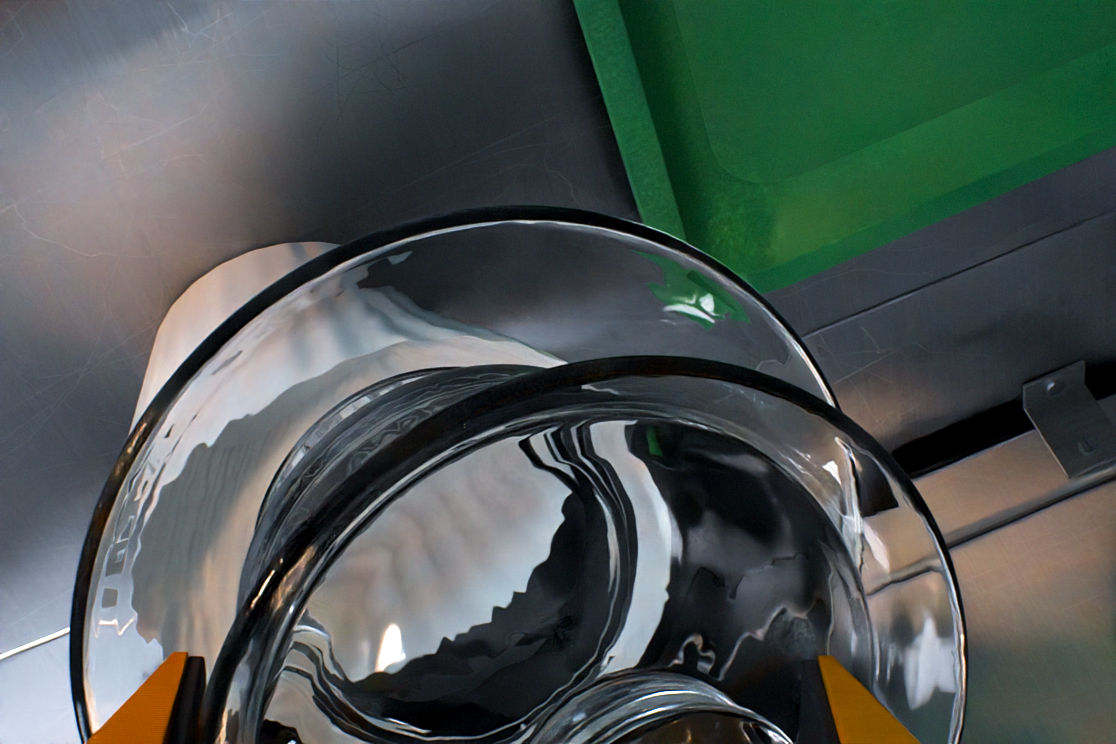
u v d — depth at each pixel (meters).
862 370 0.702
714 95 0.578
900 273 0.670
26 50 0.492
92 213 0.537
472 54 0.541
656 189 0.574
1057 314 0.717
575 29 0.546
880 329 0.688
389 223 0.576
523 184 0.582
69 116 0.511
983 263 0.682
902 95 0.603
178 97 0.518
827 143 0.608
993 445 0.746
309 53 0.522
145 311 0.569
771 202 0.615
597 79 0.562
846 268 0.658
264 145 0.540
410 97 0.545
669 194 0.577
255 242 0.564
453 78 0.545
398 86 0.540
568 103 0.565
